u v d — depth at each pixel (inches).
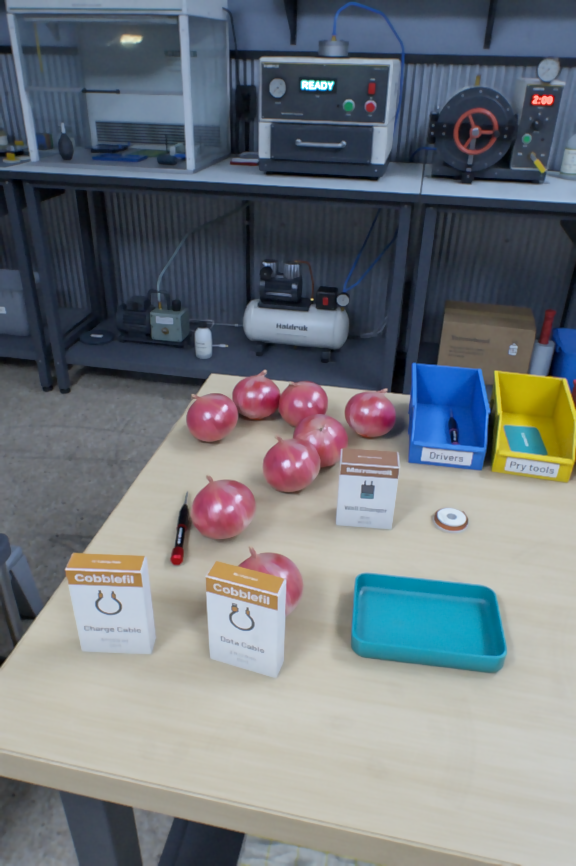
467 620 26.92
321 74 81.26
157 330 108.24
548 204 78.02
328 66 80.66
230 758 21.61
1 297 108.55
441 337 97.24
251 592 22.56
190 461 37.12
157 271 121.44
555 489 35.38
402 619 26.91
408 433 39.85
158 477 35.68
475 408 40.81
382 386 95.81
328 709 23.29
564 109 95.40
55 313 101.77
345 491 31.24
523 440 39.42
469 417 41.89
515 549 31.02
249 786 20.80
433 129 83.79
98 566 23.24
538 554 30.74
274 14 97.70
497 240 106.31
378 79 80.23
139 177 86.75
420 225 107.75
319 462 34.11
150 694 23.70
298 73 81.74
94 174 87.84
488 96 81.17
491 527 32.44
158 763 21.41
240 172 91.09
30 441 95.32
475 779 21.13
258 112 104.36
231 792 20.62
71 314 122.02
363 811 20.17
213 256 117.82
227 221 113.96
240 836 39.80
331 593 28.29
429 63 96.11
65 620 26.68
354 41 97.28
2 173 90.41
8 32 106.79
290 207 110.51
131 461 91.22
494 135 79.74
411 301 114.39
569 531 32.27
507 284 109.40
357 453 31.20
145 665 24.81
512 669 24.95
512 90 95.62
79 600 23.87
